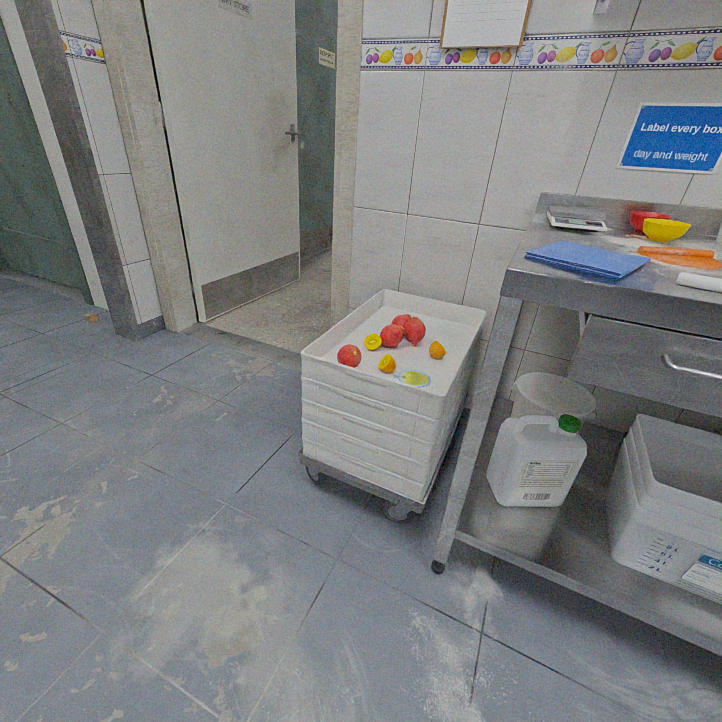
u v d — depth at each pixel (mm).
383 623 981
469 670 909
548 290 645
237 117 2166
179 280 2162
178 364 1958
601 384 676
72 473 1330
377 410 1009
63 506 1218
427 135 1257
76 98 1597
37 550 1095
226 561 1094
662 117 1010
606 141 1078
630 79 1008
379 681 879
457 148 1237
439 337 1330
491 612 1021
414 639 955
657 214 1037
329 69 3226
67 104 1590
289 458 1446
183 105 1871
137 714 811
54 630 931
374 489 1141
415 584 1070
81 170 1722
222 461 1414
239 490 1307
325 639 943
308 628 961
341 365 995
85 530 1153
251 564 1090
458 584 1078
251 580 1053
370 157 1363
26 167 2354
